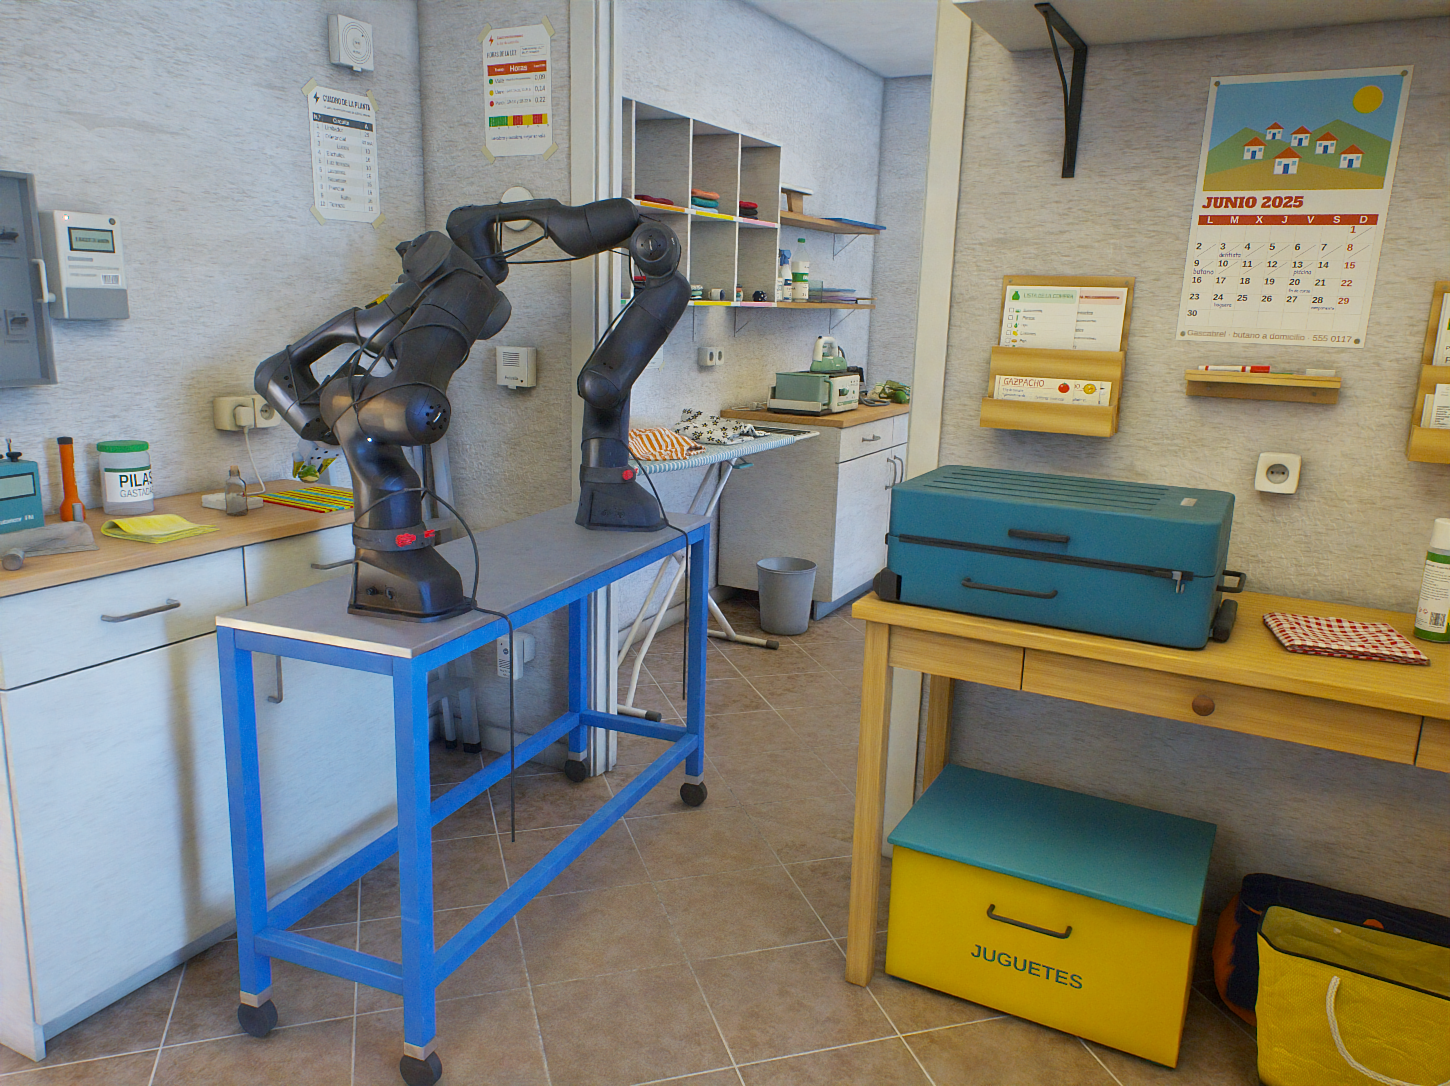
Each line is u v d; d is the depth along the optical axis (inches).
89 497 89.28
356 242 110.01
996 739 98.49
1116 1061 78.29
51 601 70.93
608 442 100.28
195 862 83.14
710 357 174.99
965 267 92.25
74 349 86.73
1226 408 85.03
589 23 103.95
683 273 144.82
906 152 228.05
